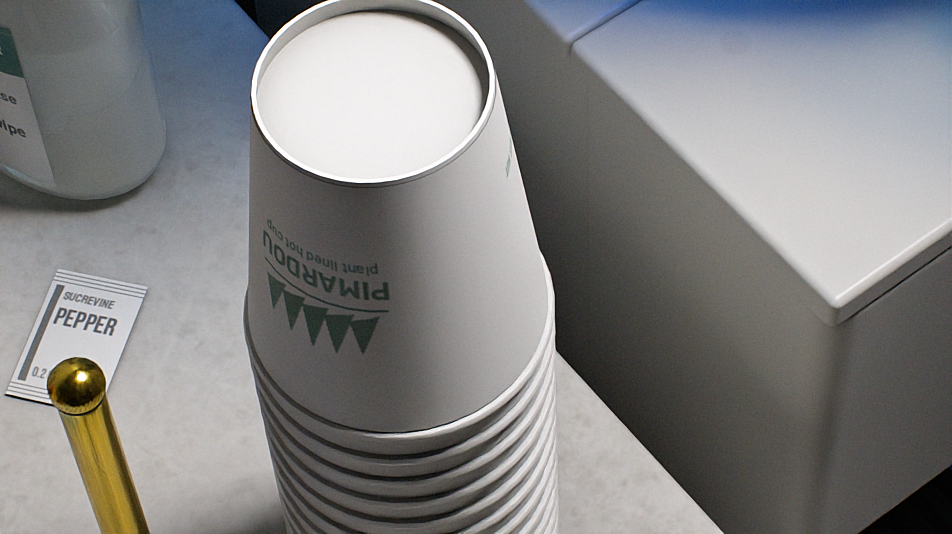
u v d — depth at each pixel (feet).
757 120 2.417
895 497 2.774
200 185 2.725
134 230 2.694
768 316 2.427
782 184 2.372
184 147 2.756
